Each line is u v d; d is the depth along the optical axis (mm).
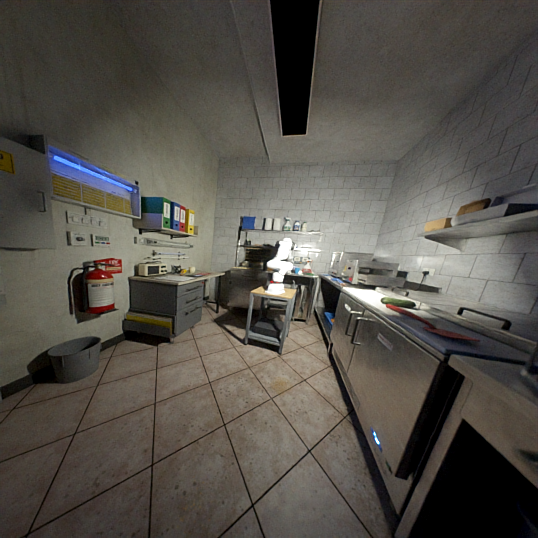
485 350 416
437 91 1203
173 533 483
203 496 560
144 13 986
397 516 545
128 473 602
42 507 511
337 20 888
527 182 805
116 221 1220
